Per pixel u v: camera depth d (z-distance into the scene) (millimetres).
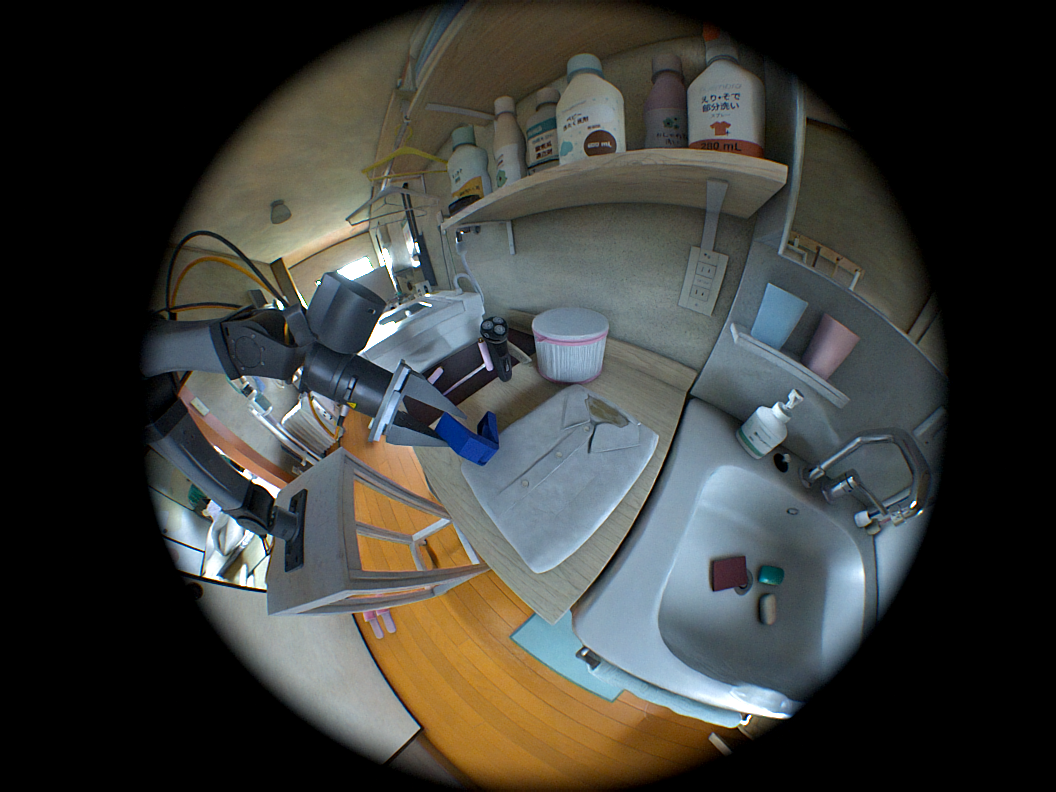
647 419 333
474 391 428
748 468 216
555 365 387
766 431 194
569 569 174
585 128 90
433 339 552
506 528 193
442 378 479
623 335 433
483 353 444
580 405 327
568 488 226
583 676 235
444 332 571
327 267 1738
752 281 162
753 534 208
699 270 224
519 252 480
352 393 135
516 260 509
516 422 315
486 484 235
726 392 296
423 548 709
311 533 136
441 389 444
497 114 122
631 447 260
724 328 243
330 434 130
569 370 385
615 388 403
